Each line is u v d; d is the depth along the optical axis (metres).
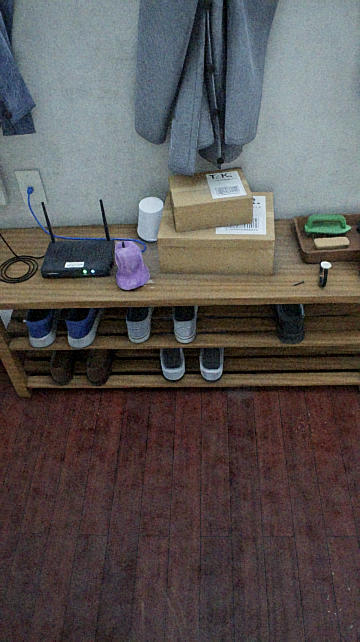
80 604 1.259
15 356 1.591
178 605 1.246
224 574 1.290
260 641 1.179
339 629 1.184
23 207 1.554
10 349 1.546
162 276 1.400
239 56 1.071
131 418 1.636
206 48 1.082
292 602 1.233
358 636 1.171
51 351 1.774
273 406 1.634
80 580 1.300
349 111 1.306
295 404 1.634
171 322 1.572
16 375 1.630
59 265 1.403
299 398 1.649
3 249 1.530
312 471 1.472
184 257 1.360
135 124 1.272
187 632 1.202
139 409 1.658
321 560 1.298
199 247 1.331
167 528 1.383
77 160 1.435
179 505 1.426
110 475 1.502
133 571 1.309
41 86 1.286
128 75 1.261
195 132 1.174
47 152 1.419
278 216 1.548
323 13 1.142
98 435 1.599
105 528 1.392
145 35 1.095
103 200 1.528
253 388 1.688
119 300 1.349
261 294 1.328
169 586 1.278
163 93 1.139
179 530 1.377
